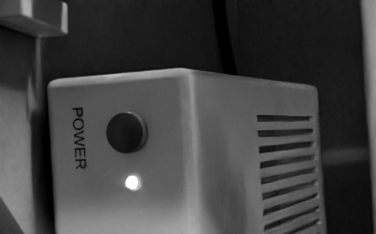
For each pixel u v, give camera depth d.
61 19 0.369
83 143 0.365
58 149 0.369
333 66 0.628
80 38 0.416
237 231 0.392
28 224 0.366
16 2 0.344
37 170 0.375
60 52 0.399
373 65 0.443
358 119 0.624
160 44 0.500
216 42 0.583
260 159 0.428
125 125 0.355
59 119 0.368
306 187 0.511
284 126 0.469
